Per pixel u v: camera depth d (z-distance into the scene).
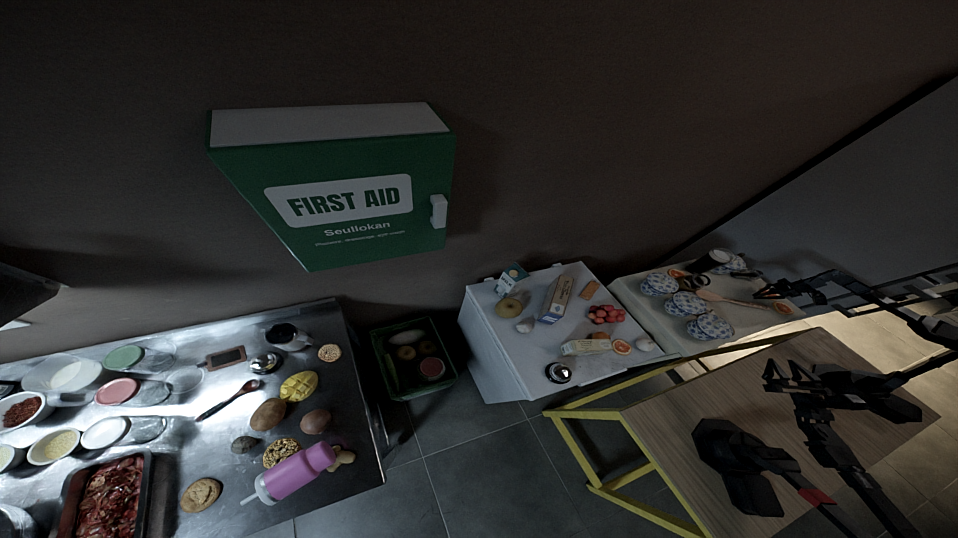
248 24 0.337
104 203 0.480
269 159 0.372
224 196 0.535
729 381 1.065
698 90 0.641
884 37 0.661
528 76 0.495
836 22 0.582
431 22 0.386
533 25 0.426
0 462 0.675
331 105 0.443
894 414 1.012
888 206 1.023
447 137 0.421
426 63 0.430
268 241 0.678
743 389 1.050
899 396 1.089
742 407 1.009
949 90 0.857
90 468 0.687
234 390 0.845
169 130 0.412
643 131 0.712
